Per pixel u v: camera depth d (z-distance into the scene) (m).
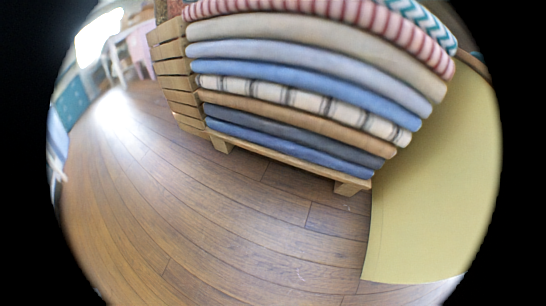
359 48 0.128
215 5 0.129
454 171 0.090
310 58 0.166
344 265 0.248
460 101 0.074
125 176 0.342
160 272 0.185
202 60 0.229
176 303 0.135
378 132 0.204
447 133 0.120
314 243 0.293
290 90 0.225
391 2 0.057
